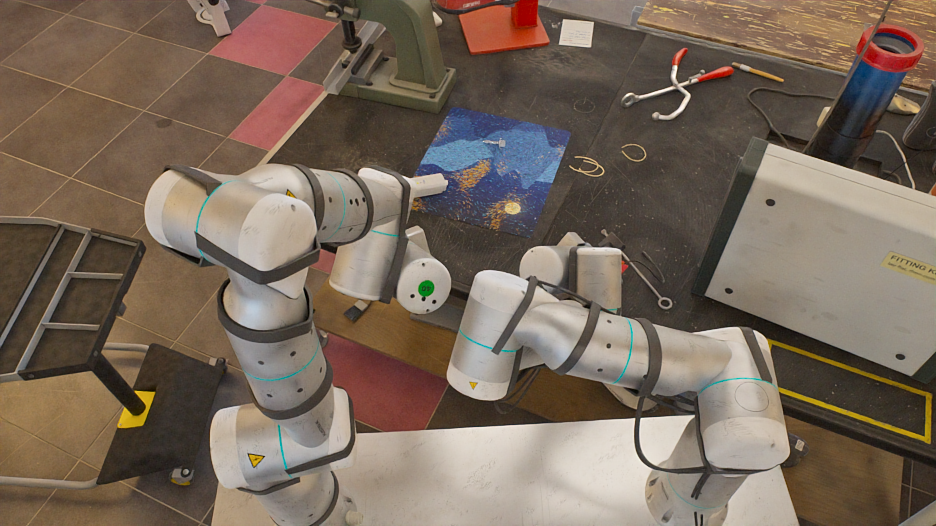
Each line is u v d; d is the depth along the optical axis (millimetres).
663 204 1858
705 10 2397
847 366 1547
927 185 1884
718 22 2352
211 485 2208
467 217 1840
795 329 1588
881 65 1441
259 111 3331
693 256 1748
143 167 3110
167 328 2578
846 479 1997
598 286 1320
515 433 1433
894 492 1970
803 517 1942
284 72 3514
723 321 1628
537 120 2075
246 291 783
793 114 2072
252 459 984
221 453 980
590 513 1330
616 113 2088
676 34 2342
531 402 2168
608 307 1324
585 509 1335
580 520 1322
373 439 1431
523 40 2304
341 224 970
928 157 1950
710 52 2266
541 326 1003
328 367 949
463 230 1815
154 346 2411
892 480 1991
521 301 991
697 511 1229
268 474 999
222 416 1012
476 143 2016
